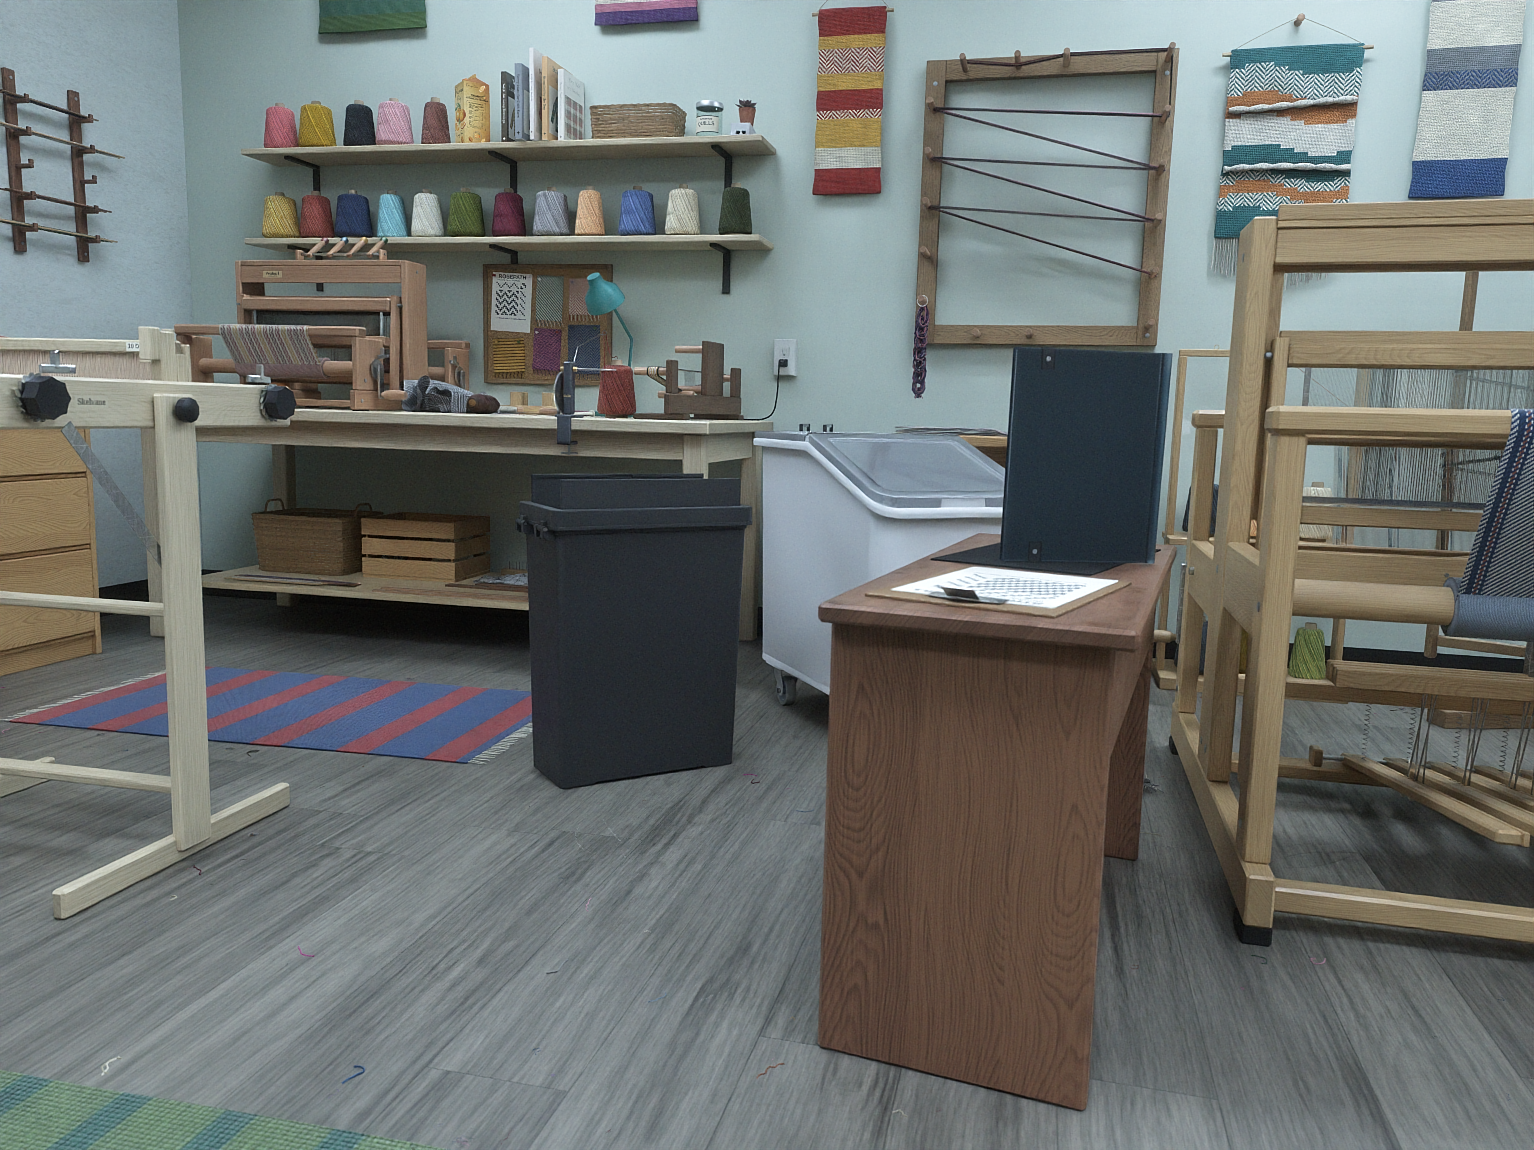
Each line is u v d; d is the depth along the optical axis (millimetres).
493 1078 1334
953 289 3670
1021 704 1268
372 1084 1318
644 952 1648
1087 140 3520
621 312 3946
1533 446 1594
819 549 2712
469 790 2315
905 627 1271
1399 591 1784
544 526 2249
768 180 3768
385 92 4053
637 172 3871
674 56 3792
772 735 2759
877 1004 1376
